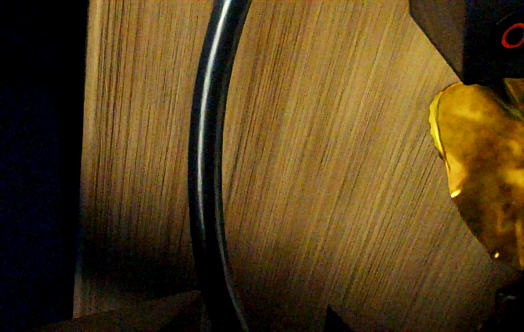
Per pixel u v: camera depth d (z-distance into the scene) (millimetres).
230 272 115
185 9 225
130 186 265
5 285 1542
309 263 314
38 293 1579
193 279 304
